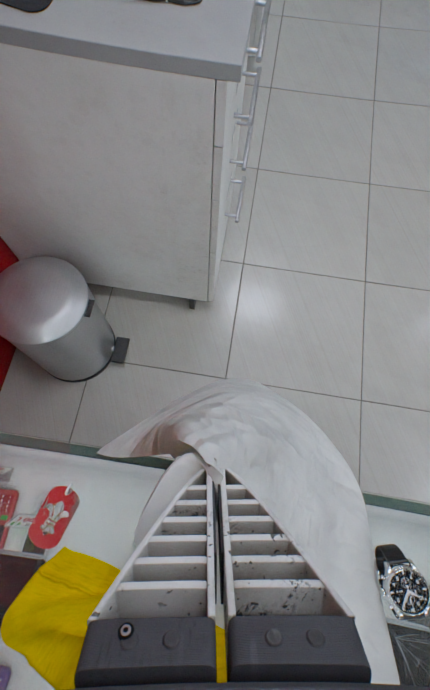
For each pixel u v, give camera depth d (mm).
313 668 111
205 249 1100
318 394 1378
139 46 633
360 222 1623
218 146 778
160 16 657
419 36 1987
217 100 687
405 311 1494
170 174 860
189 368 1395
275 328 1456
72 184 941
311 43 1960
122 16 654
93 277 1361
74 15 650
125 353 1363
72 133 802
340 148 1751
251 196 1653
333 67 1911
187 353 1414
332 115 1813
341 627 119
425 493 1279
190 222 1001
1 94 749
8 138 844
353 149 1750
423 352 1440
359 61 1927
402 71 1911
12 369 1377
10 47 666
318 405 1365
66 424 1319
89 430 1315
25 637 308
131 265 1245
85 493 821
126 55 642
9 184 979
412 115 1822
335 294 1510
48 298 1035
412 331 1467
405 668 486
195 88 673
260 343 1435
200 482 187
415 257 1574
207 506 165
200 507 167
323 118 1806
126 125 763
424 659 503
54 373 1286
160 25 650
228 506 168
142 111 729
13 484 824
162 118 736
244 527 159
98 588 337
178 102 701
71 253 1235
